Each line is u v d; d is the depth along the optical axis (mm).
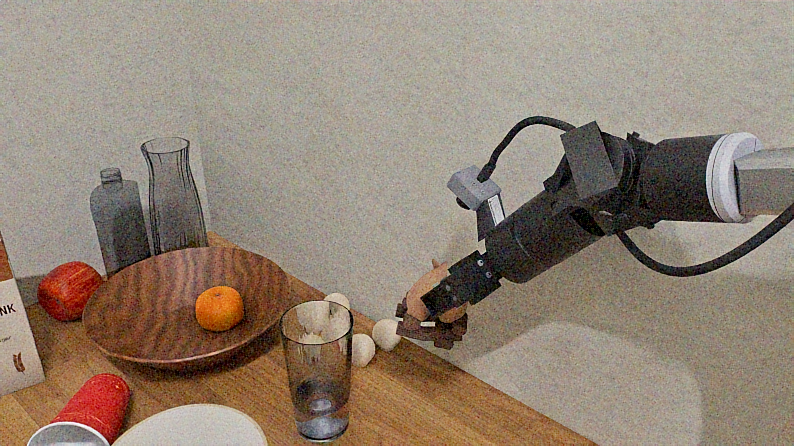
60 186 893
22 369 749
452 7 631
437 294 612
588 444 695
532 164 632
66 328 863
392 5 680
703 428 607
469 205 564
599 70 554
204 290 898
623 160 445
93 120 899
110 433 640
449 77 663
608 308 631
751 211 391
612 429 680
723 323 558
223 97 951
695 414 608
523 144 631
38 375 763
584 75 564
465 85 653
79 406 644
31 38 807
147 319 849
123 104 925
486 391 765
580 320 659
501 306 725
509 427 715
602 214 475
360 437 700
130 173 967
